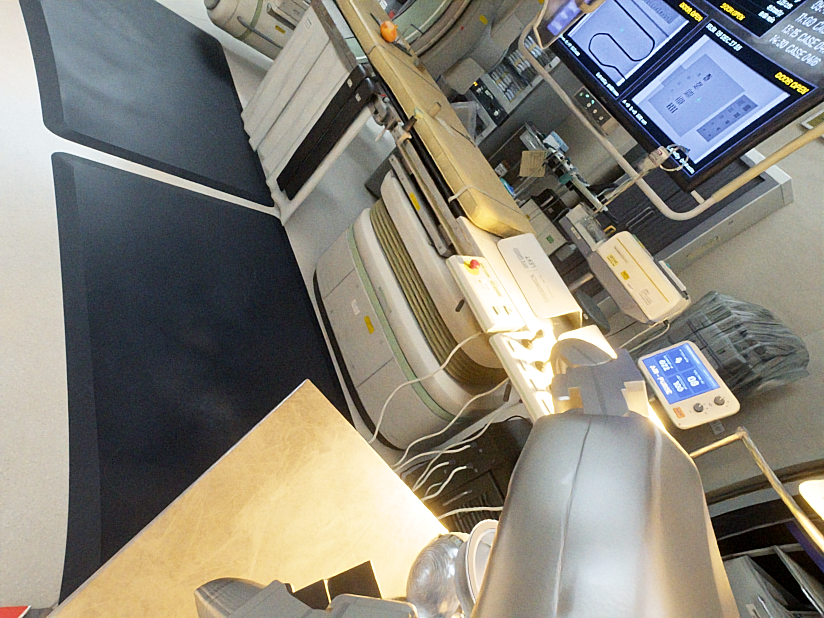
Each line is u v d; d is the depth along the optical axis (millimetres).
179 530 357
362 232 1904
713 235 4148
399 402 1685
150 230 1651
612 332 5020
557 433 113
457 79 3690
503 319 1297
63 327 1264
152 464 1194
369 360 1768
